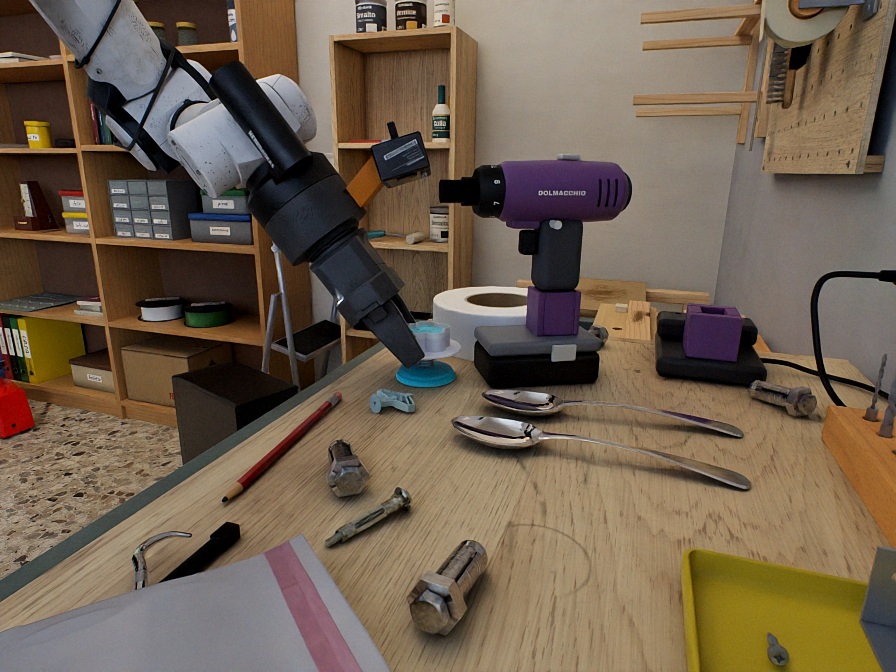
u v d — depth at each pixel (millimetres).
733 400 517
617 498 360
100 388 2592
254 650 217
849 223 714
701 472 377
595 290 1720
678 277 1915
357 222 535
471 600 273
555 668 236
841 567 299
